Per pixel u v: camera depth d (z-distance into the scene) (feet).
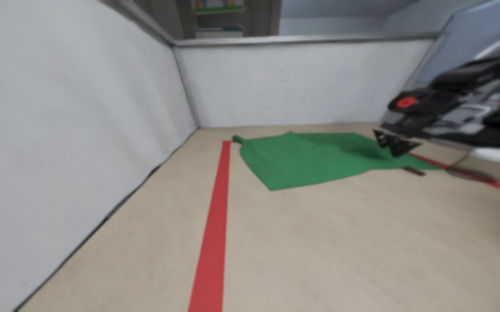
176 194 1.068
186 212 0.901
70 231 0.696
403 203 0.914
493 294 0.505
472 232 0.720
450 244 0.669
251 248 0.681
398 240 0.694
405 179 1.151
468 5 4.693
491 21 4.404
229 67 2.364
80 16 0.832
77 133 0.767
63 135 0.710
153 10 2.586
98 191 0.867
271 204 0.942
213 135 2.542
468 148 1.597
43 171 0.627
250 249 0.677
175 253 0.670
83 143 0.795
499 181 1.089
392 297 0.506
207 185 1.160
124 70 1.146
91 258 0.661
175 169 1.426
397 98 1.043
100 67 0.937
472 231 0.725
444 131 2.087
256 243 0.703
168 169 1.431
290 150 1.780
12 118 0.556
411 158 1.478
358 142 1.968
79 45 0.824
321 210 0.882
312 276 0.571
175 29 2.768
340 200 0.956
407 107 0.995
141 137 1.285
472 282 0.538
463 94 1.000
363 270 0.584
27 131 0.593
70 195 0.716
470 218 0.796
